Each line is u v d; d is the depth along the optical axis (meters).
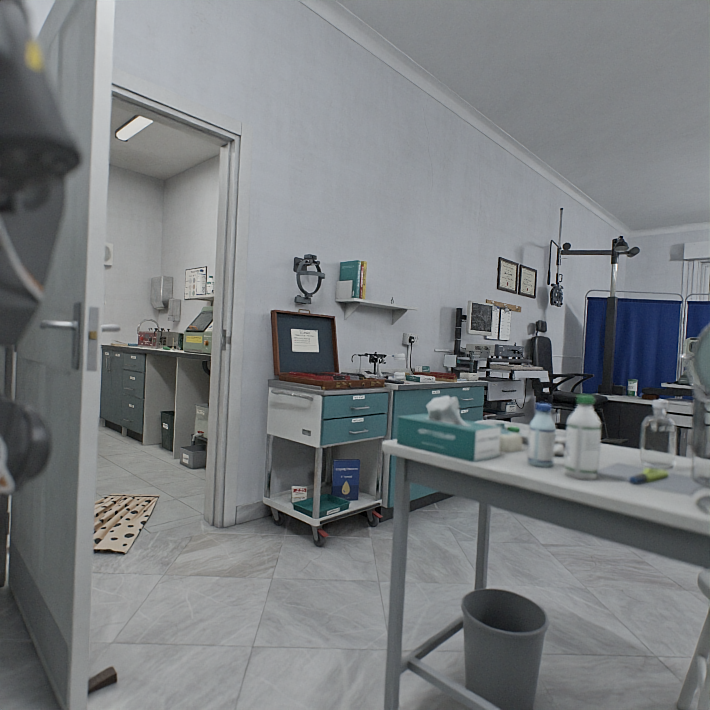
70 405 1.245
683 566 2.327
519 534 2.632
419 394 2.806
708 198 5.872
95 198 1.172
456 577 2.098
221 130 2.408
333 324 2.916
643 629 1.766
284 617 1.727
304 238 2.832
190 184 5.007
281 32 2.641
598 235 6.627
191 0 2.262
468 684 1.344
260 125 2.573
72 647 1.186
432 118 3.694
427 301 3.767
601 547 2.510
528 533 2.654
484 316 4.069
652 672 1.526
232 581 1.966
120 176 5.107
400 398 2.676
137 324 5.312
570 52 3.182
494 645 1.262
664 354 5.697
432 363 3.859
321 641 1.599
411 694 1.376
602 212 6.589
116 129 4.160
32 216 0.574
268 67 2.591
